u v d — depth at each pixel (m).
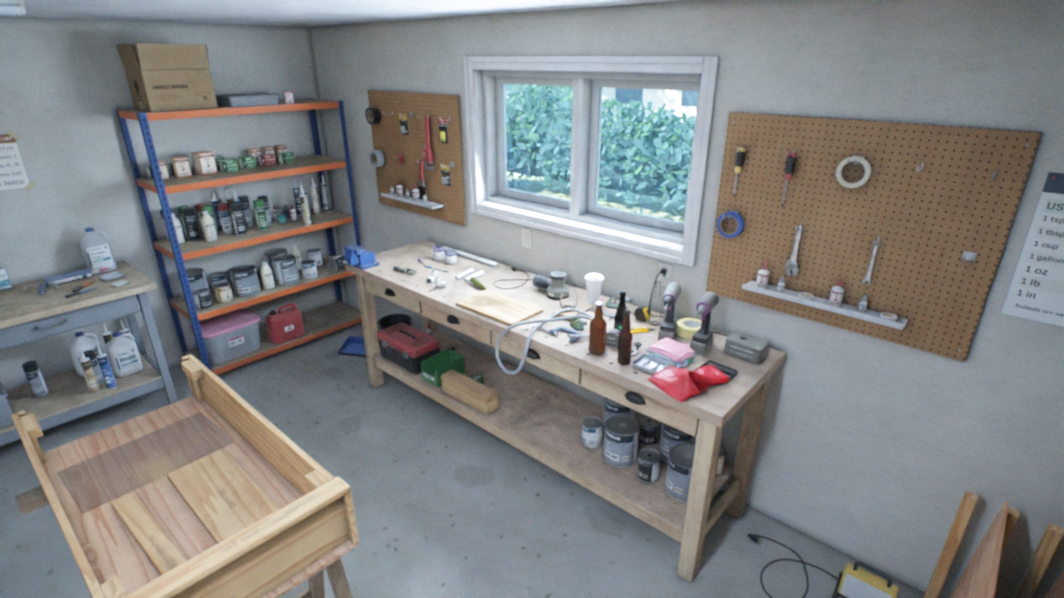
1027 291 1.857
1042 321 1.854
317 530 1.611
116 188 3.587
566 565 2.516
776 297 2.413
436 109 3.502
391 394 3.797
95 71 3.355
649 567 2.505
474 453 3.231
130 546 1.685
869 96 1.995
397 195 3.942
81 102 3.344
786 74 2.153
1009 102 1.752
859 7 1.937
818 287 2.284
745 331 2.582
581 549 2.598
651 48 2.482
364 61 3.885
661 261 2.771
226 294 3.875
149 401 3.713
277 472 1.992
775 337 2.494
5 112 3.109
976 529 2.175
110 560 1.637
